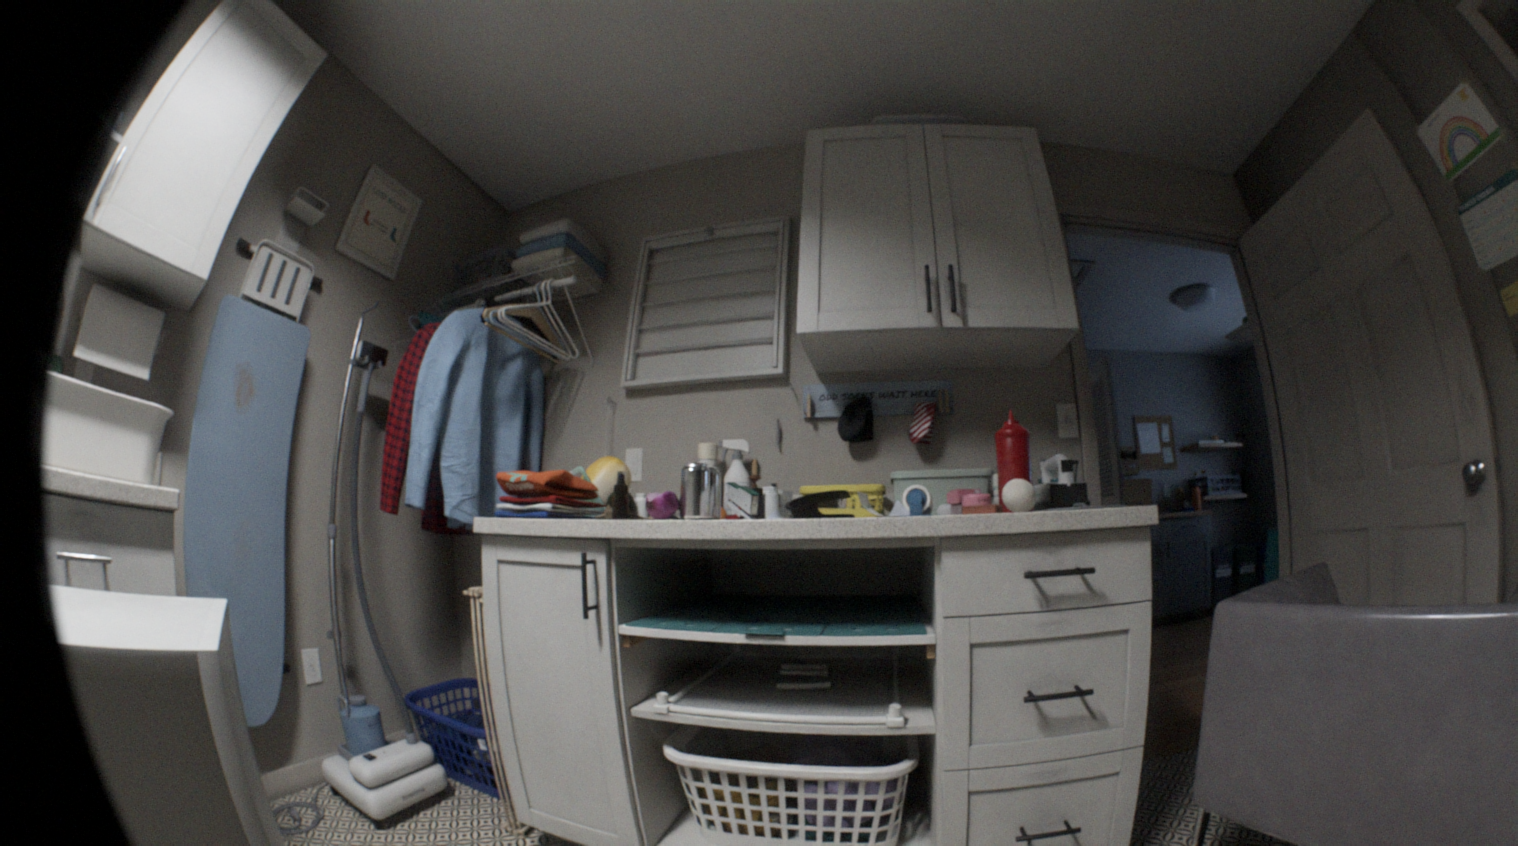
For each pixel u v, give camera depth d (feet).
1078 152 5.238
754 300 5.074
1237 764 1.957
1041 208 3.986
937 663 2.766
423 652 4.099
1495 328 1.638
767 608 3.802
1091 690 2.503
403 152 3.230
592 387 5.093
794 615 3.487
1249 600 2.326
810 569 4.679
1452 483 2.101
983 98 4.614
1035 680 2.684
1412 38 1.255
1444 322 2.022
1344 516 3.559
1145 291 9.286
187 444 1.102
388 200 3.225
